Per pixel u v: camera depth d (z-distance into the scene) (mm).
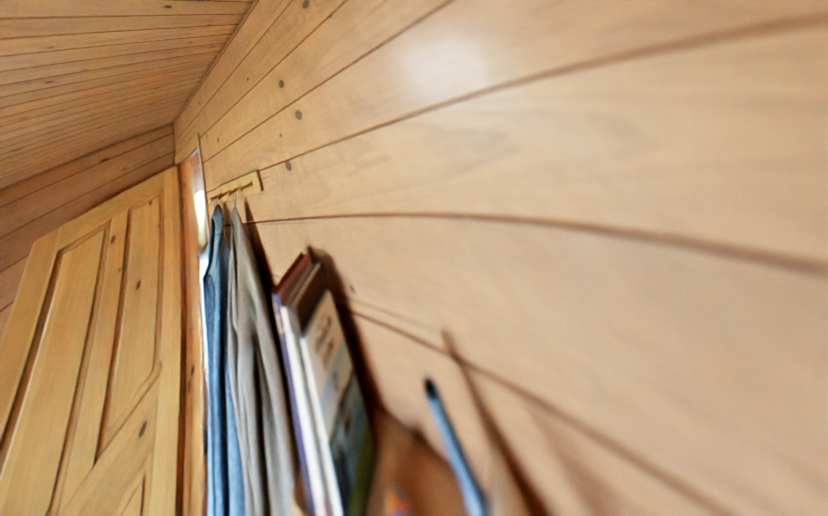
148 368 1501
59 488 1288
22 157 1408
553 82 353
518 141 379
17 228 1598
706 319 303
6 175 1518
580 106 338
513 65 382
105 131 1680
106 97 1253
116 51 953
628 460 348
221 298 1001
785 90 270
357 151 604
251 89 1081
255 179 981
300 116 789
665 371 322
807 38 266
